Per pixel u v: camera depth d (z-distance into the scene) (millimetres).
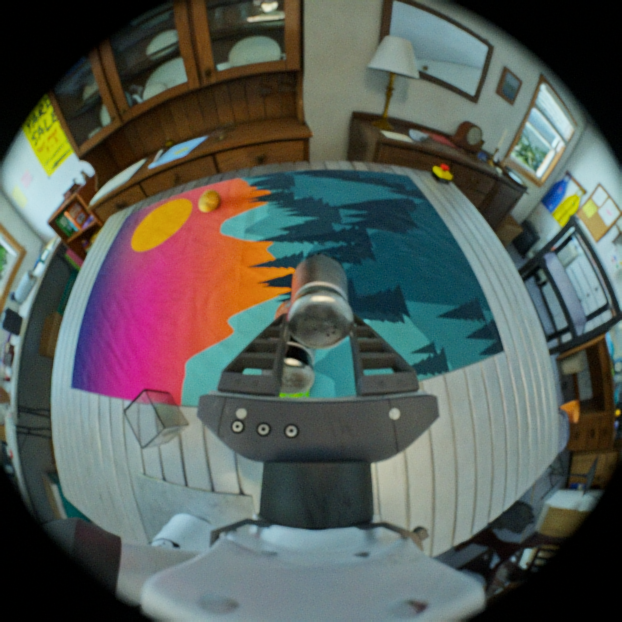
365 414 94
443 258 450
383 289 406
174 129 676
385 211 518
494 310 390
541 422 246
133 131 543
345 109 790
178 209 544
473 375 325
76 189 533
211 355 346
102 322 369
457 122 726
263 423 92
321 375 335
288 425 91
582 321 475
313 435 87
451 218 534
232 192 563
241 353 133
